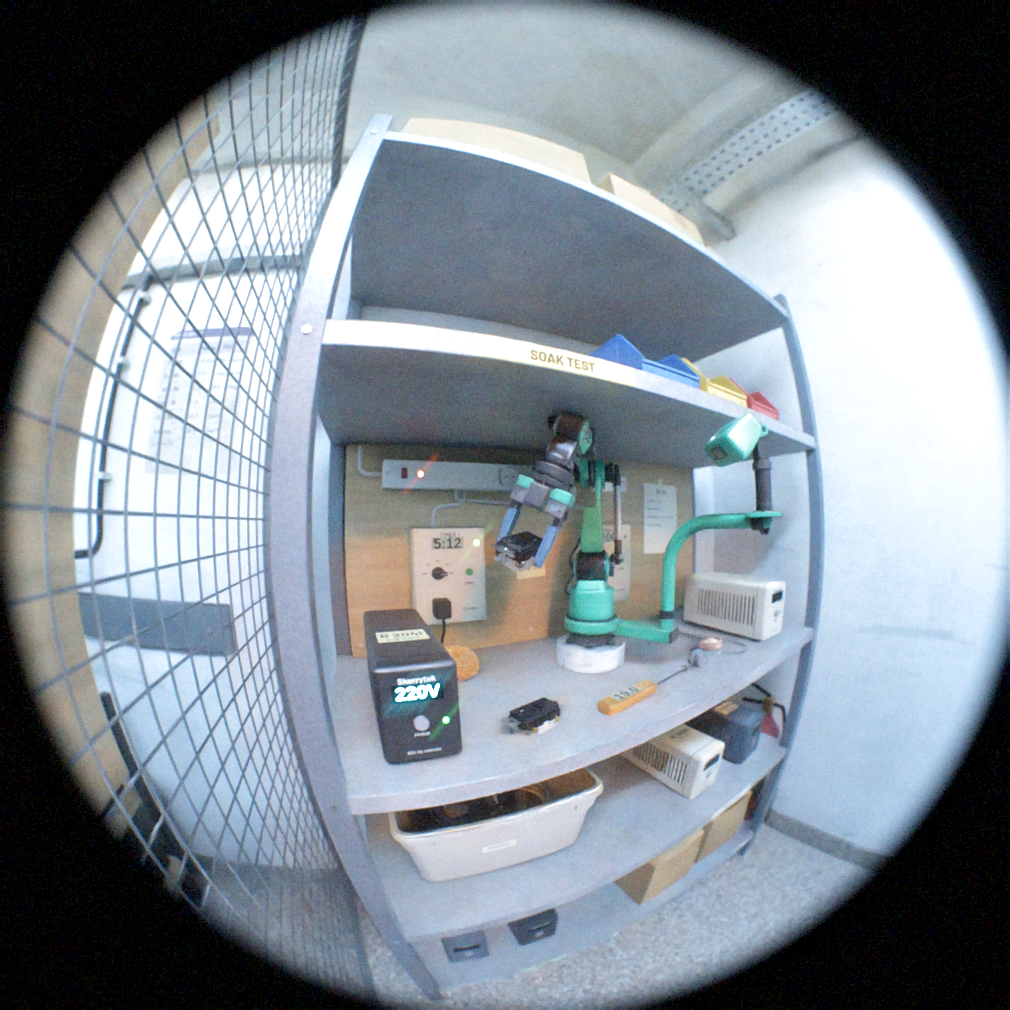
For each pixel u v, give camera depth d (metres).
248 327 0.662
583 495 0.936
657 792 0.646
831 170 0.476
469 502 0.801
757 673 0.551
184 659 0.240
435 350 0.335
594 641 0.667
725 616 0.778
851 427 0.722
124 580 0.511
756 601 0.690
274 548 0.269
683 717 0.460
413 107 0.820
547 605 0.882
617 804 0.627
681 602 1.077
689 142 0.912
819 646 0.795
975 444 0.334
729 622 0.760
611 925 0.446
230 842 0.511
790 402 0.919
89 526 0.120
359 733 0.408
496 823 0.420
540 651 0.778
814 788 0.649
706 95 0.677
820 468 0.702
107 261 0.082
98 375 0.462
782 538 0.970
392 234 0.533
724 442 0.453
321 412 0.495
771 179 0.722
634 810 0.596
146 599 0.528
